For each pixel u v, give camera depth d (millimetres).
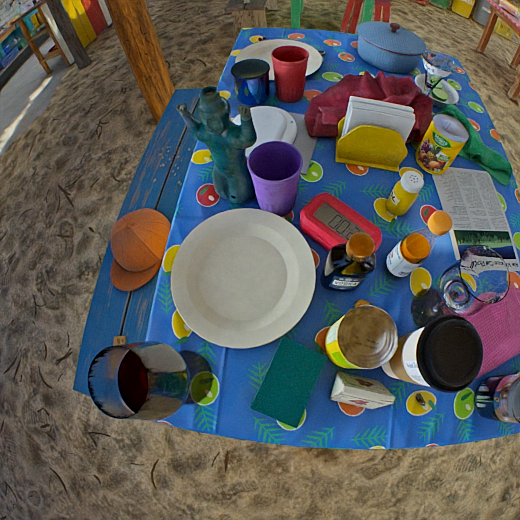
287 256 457
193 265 457
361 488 928
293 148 399
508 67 1905
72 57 2054
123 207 885
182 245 460
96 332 749
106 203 1432
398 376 340
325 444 367
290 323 411
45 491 911
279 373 383
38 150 1669
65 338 1190
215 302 443
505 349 378
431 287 435
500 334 396
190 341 427
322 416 381
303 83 546
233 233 477
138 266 763
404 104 472
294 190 425
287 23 2027
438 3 2336
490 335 397
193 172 532
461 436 350
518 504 750
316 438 371
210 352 420
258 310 435
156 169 929
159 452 1011
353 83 522
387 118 416
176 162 934
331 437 370
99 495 929
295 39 695
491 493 824
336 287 417
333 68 634
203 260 466
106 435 1030
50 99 1914
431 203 487
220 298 444
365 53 616
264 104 589
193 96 1057
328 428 375
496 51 2025
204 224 471
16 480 909
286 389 376
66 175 1540
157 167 932
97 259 1320
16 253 1372
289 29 722
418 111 479
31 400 1080
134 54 1048
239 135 366
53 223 1422
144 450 1013
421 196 493
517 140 1496
